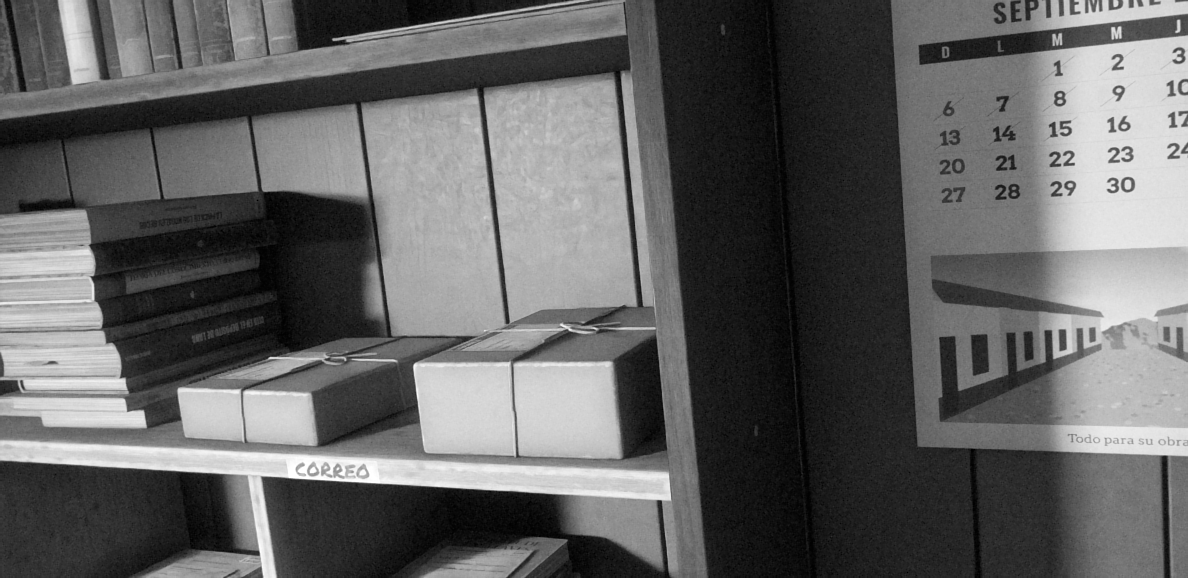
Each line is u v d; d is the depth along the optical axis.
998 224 0.786
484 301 0.983
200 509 1.180
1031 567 0.825
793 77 0.833
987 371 0.808
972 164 0.786
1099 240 0.761
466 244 0.980
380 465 0.734
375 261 1.025
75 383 0.901
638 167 0.898
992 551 0.835
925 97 0.791
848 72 0.815
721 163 0.702
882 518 0.866
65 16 0.809
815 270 0.852
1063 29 0.746
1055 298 0.779
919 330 0.823
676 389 0.633
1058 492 0.807
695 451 0.636
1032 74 0.759
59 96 0.796
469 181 0.967
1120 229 0.754
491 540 0.961
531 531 1.010
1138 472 0.781
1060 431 0.794
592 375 0.674
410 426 0.817
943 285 0.810
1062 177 0.763
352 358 0.895
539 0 0.908
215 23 0.754
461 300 0.993
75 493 1.053
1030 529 0.820
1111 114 0.744
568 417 0.686
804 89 0.831
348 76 0.715
